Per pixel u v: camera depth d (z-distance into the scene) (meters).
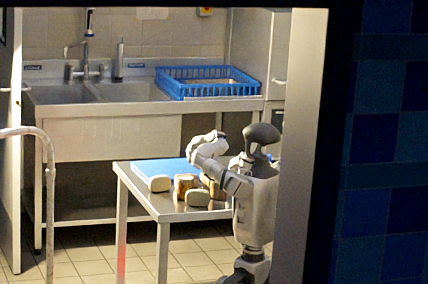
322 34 1.887
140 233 6.120
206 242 6.047
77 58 6.118
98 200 6.065
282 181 2.091
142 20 6.194
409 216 2.072
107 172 6.412
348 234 2.030
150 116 5.667
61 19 6.010
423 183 2.059
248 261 3.873
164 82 6.141
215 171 3.720
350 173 1.988
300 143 2.001
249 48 6.052
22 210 6.209
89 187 6.284
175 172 4.419
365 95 1.947
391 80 1.958
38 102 5.932
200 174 4.314
